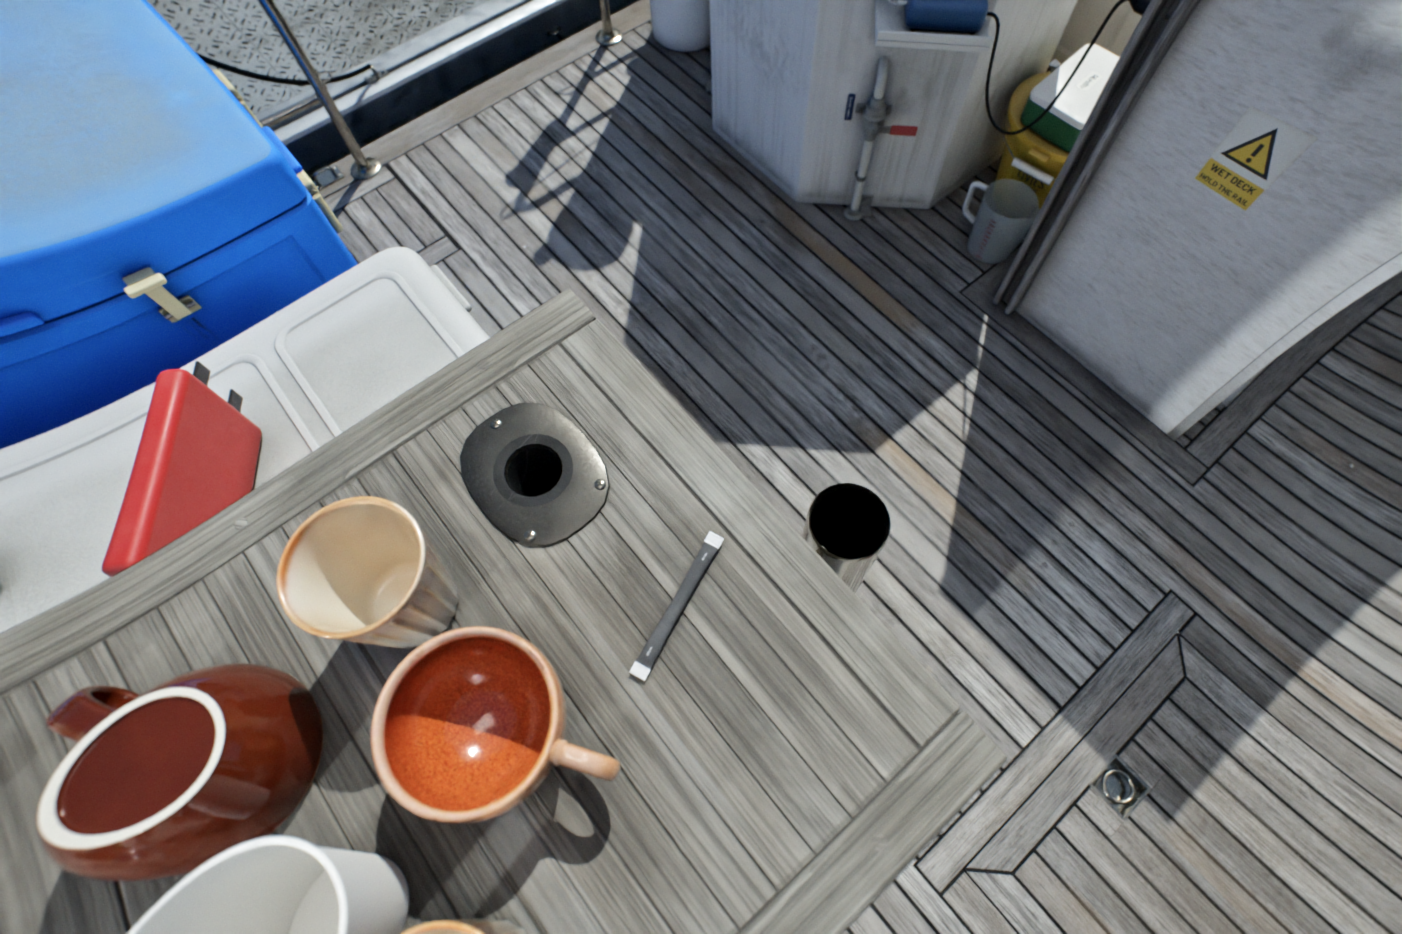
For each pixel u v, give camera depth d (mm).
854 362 1564
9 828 471
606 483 557
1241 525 1406
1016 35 1420
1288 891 1162
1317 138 992
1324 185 1015
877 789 470
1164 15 1027
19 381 1056
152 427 838
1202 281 1224
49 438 1023
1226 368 1287
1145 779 1218
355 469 565
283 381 1061
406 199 1759
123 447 1017
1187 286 1251
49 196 991
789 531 543
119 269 1012
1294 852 1184
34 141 1027
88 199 992
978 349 1576
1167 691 1277
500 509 547
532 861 453
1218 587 1355
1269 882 1165
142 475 812
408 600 426
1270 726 1255
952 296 1635
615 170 1796
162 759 418
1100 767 1226
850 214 1723
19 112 1045
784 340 1588
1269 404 1517
